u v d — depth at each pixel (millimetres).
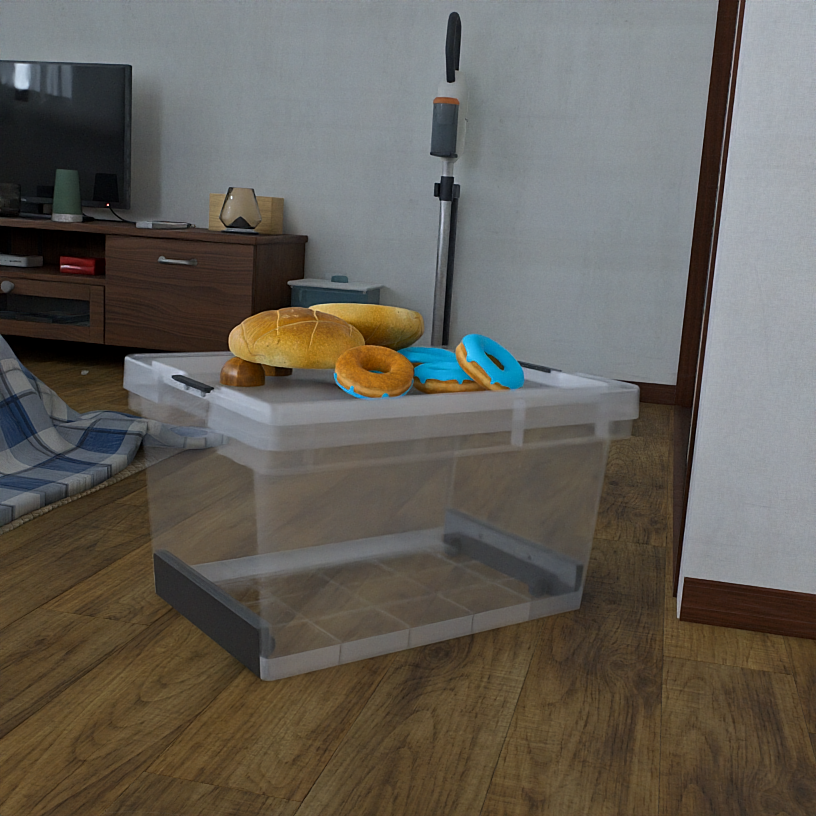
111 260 3006
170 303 2986
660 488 2123
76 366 3138
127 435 2003
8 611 1303
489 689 1173
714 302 1345
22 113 3242
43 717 1048
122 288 3013
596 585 1531
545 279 3154
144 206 3416
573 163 3079
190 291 2965
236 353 1306
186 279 2962
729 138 1383
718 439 1370
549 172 3100
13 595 1355
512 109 3094
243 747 1015
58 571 1450
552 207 3114
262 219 3142
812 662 1304
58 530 1623
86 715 1057
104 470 1876
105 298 3030
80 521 1674
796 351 1329
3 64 3230
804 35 1267
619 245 3088
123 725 1042
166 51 3312
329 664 1211
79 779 942
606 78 3019
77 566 1474
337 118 3220
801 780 1020
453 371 1301
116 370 3113
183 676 1157
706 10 2927
